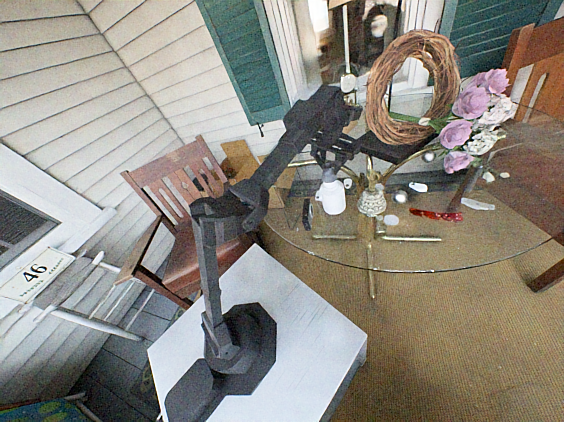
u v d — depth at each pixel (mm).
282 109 1432
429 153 629
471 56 974
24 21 1093
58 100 1210
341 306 1087
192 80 1509
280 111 1448
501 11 855
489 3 845
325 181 550
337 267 1252
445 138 511
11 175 1035
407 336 911
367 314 1022
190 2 1139
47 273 1115
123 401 1108
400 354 876
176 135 1968
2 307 984
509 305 874
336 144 444
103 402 1138
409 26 998
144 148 1689
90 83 1355
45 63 1158
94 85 1374
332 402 698
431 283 1027
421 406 755
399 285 1069
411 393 786
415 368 831
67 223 1242
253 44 1174
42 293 1070
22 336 1075
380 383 833
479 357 796
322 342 453
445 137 501
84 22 1326
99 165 1399
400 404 775
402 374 831
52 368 1182
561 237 733
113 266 1198
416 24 976
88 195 1342
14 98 1054
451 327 885
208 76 1452
